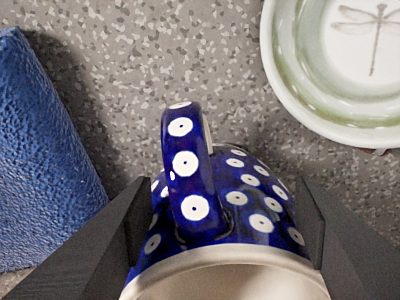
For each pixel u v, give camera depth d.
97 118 0.187
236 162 0.156
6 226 0.191
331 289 0.095
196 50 0.170
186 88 0.180
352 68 0.158
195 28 0.165
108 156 0.199
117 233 0.098
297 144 0.199
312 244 0.107
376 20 0.147
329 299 0.123
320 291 0.138
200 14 0.162
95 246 0.090
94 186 0.190
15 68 0.150
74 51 0.169
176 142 0.113
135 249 0.110
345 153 0.203
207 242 0.112
